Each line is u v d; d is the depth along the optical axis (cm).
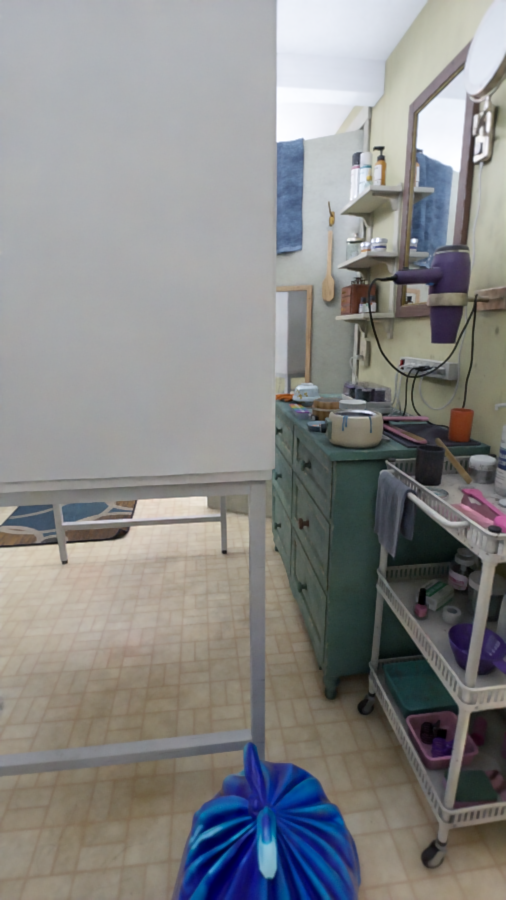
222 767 113.9
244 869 63.2
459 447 114.9
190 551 228.6
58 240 66.1
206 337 72.7
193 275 69.9
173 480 79.0
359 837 97.1
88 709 131.9
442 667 85.5
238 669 147.9
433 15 135.2
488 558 71.0
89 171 64.2
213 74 63.0
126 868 91.4
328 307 221.2
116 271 68.3
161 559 220.6
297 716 129.3
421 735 105.4
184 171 65.8
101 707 132.7
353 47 162.5
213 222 68.2
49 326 69.1
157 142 64.4
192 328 72.0
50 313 68.6
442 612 106.7
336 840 72.5
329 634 127.0
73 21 59.1
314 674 145.4
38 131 62.0
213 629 168.2
